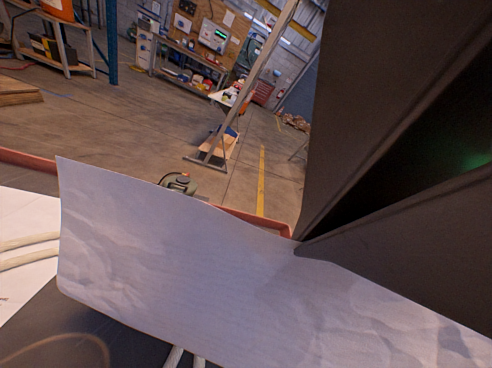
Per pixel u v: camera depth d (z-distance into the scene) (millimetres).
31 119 1209
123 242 80
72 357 124
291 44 5170
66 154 1115
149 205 70
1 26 1608
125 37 5138
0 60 1573
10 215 170
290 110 6650
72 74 1967
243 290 76
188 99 3179
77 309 143
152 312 84
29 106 1295
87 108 1596
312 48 5326
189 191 951
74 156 1130
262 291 74
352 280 64
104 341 136
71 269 91
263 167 2321
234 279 76
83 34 3418
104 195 74
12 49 1637
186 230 71
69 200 81
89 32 1779
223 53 3212
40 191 199
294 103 6442
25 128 1129
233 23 2923
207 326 79
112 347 136
